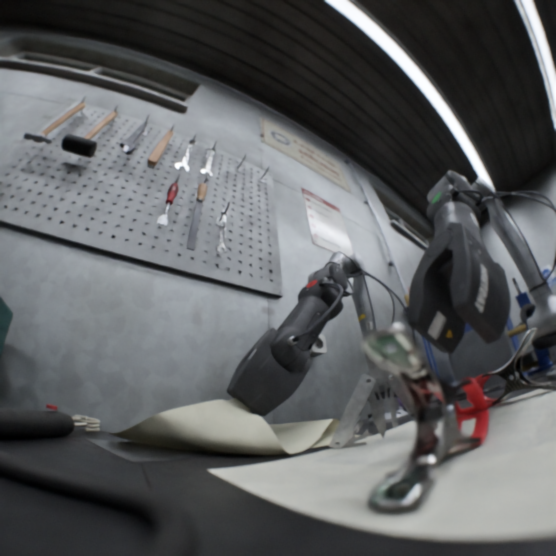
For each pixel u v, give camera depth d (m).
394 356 0.130
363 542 0.053
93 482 0.076
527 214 2.430
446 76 1.511
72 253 0.485
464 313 0.162
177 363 0.523
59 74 0.681
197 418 0.268
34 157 0.486
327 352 0.797
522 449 0.077
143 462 0.180
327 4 1.106
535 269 0.321
